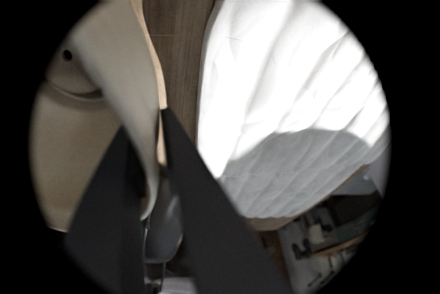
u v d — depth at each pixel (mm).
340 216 1673
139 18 95
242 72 102
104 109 126
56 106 117
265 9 69
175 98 142
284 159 186
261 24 76
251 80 111
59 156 114
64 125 120
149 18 96
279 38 83
